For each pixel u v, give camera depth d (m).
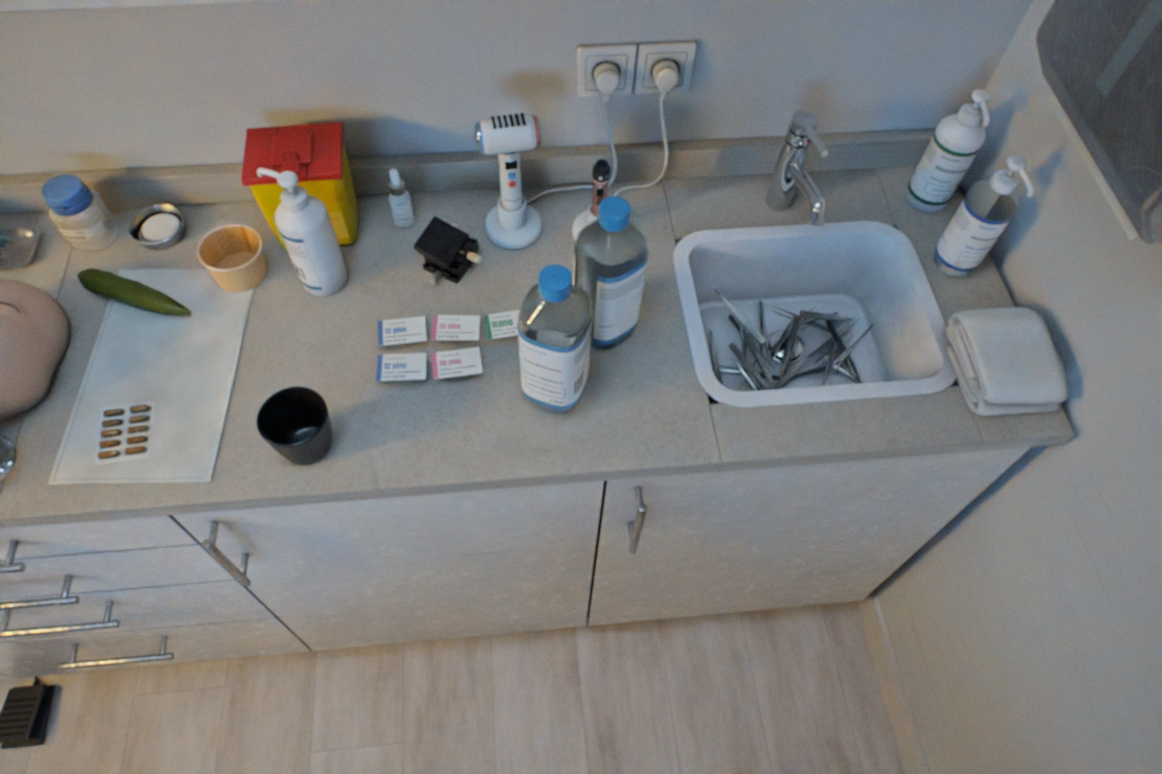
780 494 1.217
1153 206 0.802
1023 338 1.114
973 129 1.187
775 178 1.263
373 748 1.709
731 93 1.233
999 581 1.329
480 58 1.139
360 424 1.090
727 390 1.126
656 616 1.736
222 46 1.085
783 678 1.803
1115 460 1.049
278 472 1.050
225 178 1.247
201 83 1.130
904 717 1.686
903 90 1.260
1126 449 1.029
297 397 1.035
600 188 1.176
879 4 1.127
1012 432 1.107
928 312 1.205
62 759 1.685
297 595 1.395
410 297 1.201
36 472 1.042
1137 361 1.000
